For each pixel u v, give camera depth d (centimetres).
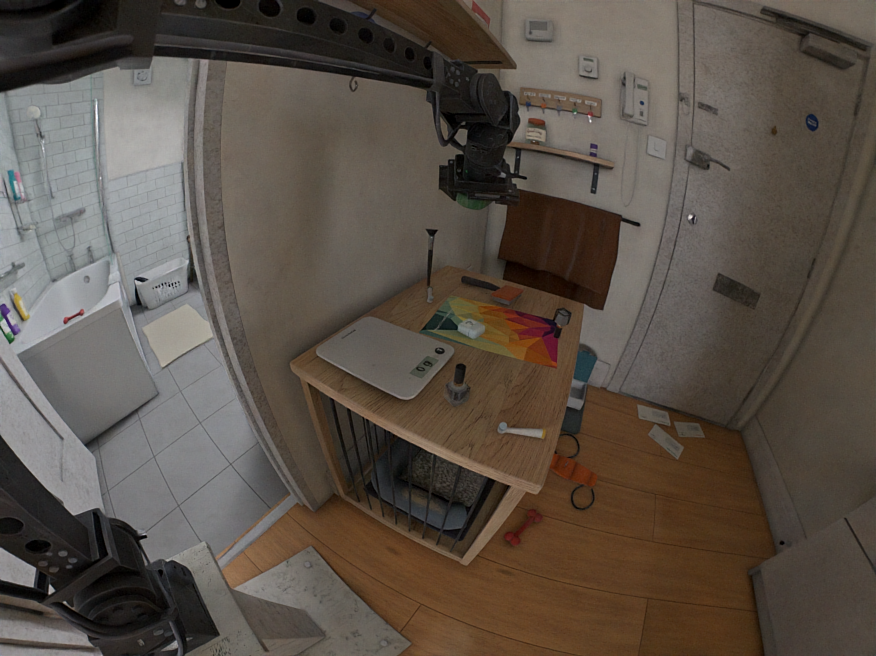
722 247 77.3
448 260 107.5
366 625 42.1
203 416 96.5
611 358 127.1
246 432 95.9
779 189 49.0
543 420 43.3
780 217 53.0
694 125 63.8
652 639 27.7
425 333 63.8
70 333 51.0
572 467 92.3
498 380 51.8
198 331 149.9
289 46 11.7
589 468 92.1
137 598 6.3
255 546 56.7
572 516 74.7
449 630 43.0
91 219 109.7
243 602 22.1
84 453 46.6
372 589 53.3
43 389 38.7
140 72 90.9
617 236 97.7
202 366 124.0
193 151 27.4
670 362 109.6
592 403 124.5
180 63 118.3
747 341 80.2
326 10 10.4
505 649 36.6
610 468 90.5
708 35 38.3
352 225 59.4
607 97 79.9
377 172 60.1
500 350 59.9
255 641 12.9
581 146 96.8
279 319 49.5
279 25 9.0
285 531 64.7
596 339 128.1
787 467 45.9
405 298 77.8
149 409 88.7
